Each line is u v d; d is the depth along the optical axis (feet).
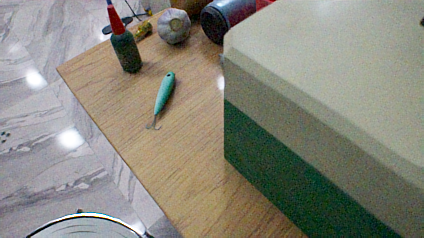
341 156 0.448
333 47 0.519
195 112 1.116
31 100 5.016
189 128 1.066
